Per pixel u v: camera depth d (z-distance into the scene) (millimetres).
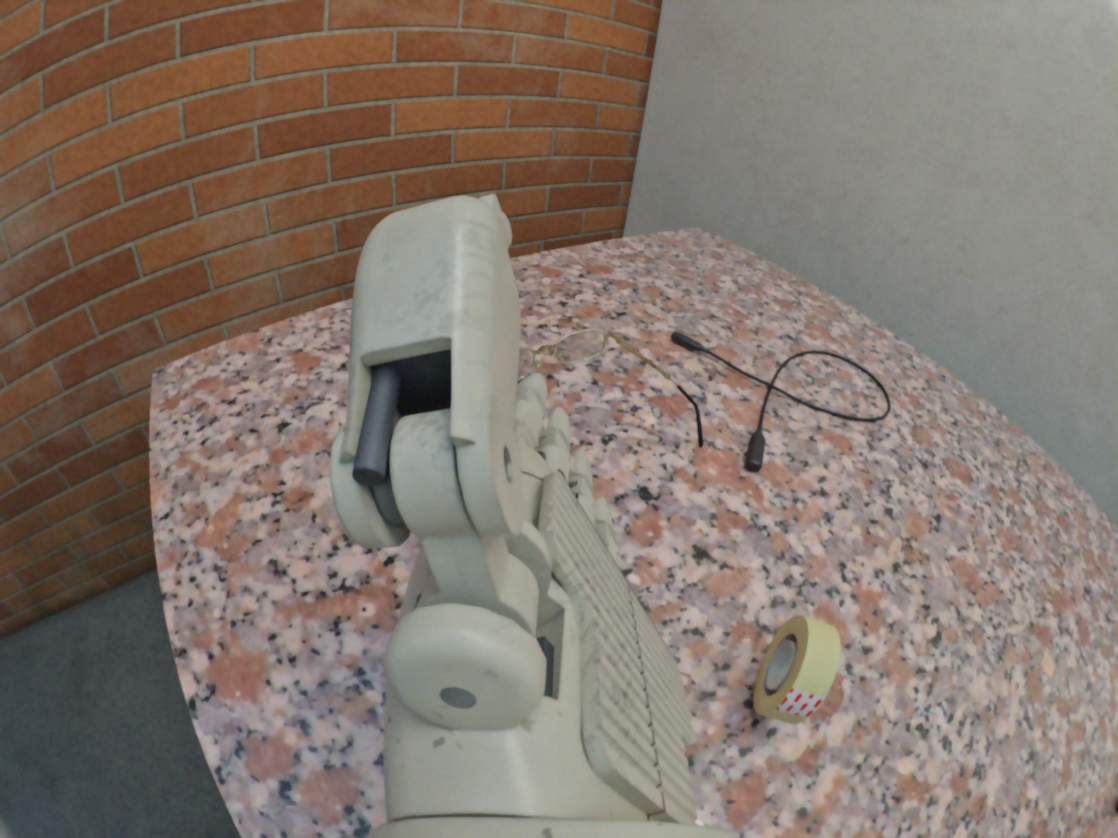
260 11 408
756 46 709
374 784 148
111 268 480
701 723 188
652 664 84
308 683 179
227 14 376
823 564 266
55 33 172
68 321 454
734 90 803
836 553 273
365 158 698
